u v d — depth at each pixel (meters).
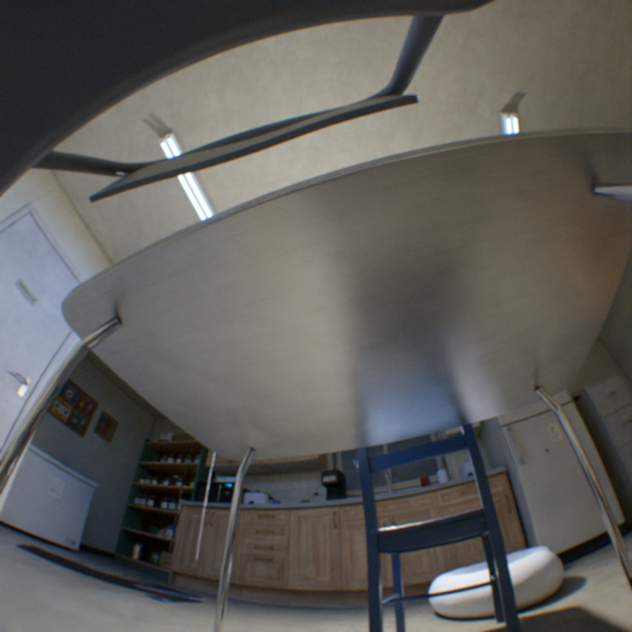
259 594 1.692
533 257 0.402
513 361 0.586
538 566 0.674
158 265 0.421
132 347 0.553
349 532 1.897
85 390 3.172
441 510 1.784
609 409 1.633
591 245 0.374
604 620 0.256
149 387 0.654
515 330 0.517
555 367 0.614
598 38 0.892
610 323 2.385
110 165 0.287
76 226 1.969
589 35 0.903
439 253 0.407
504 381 0.640
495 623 0.545
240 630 0.780
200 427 0.786
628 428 1.428
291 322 0.502
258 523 2.149
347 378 0.610
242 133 0.349
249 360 0.571
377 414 0.718
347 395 0.654
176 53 0.060
